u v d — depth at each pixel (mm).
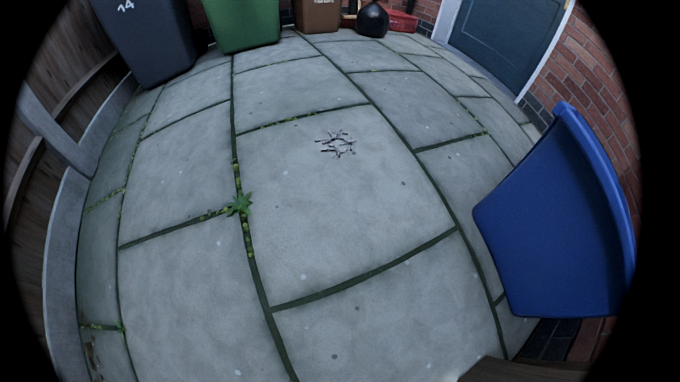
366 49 821
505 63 759
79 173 347
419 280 316
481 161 462
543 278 170
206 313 277
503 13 501
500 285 289
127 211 368
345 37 931
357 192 404
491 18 626
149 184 412
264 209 383
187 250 334
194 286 300
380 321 283
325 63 703
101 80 432
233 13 587
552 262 152
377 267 333
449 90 662
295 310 293
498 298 279
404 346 256
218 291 300
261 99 567
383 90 603
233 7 556
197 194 399
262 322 280
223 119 525
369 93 587
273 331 277
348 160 444
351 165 438
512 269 256
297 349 259
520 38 514
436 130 513
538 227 187
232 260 331
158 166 443
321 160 443
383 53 807
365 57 758
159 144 488
